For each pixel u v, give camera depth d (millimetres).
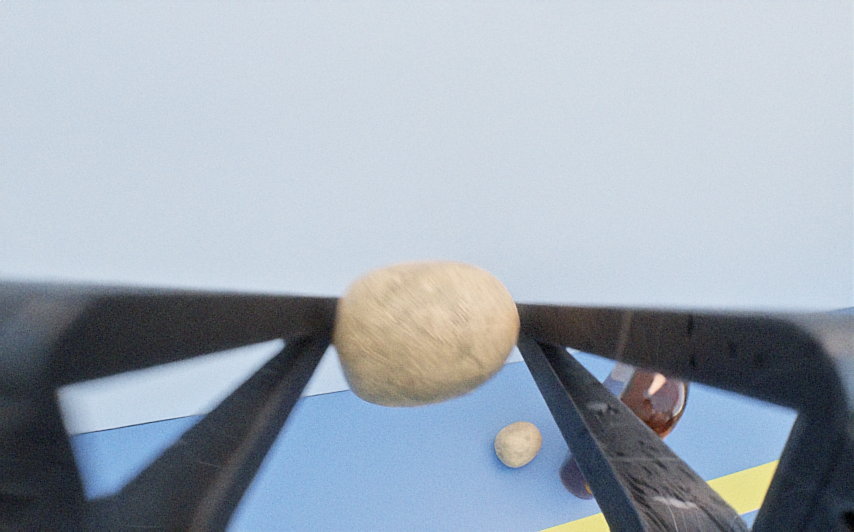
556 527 338
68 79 181
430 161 257
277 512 329
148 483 53
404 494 349
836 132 333
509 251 337
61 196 216
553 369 80
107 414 358
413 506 342
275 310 65
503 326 80
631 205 334
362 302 79
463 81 226
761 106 293
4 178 203
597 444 63
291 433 385
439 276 81
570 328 73
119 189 221
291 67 199
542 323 86
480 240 319
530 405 433
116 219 232
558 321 78
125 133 202
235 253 270
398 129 236
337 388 423
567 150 278
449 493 353
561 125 262
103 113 193
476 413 419
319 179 247
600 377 472
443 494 352
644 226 358
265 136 220
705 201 355
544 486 365
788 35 257
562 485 367
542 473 374
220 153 221
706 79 265
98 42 174
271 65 197
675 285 446
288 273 294
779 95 290
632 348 54
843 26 262
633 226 354
